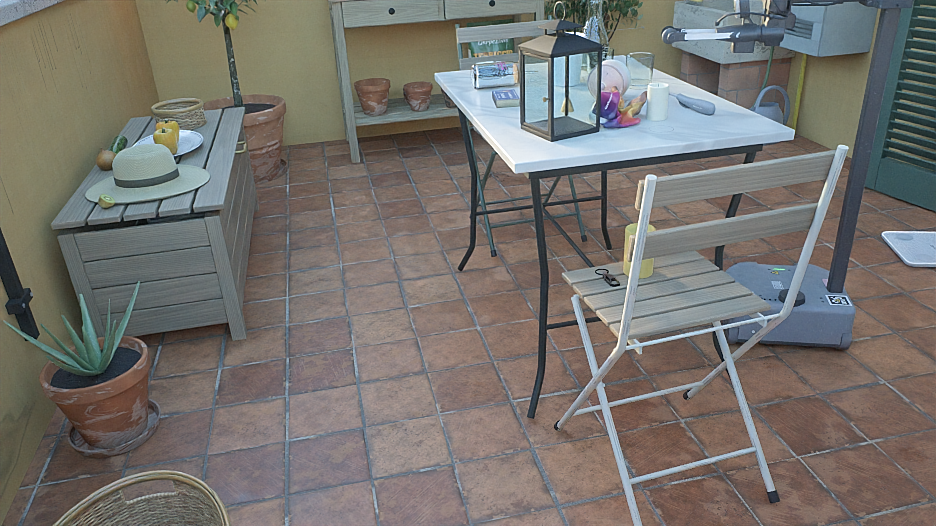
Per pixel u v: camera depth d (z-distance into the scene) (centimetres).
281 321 249.3
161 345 239.4
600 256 281.9
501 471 178.9
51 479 184.2
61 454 192.7
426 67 432.8
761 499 166.6
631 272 132.2
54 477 184.8
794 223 139.1
